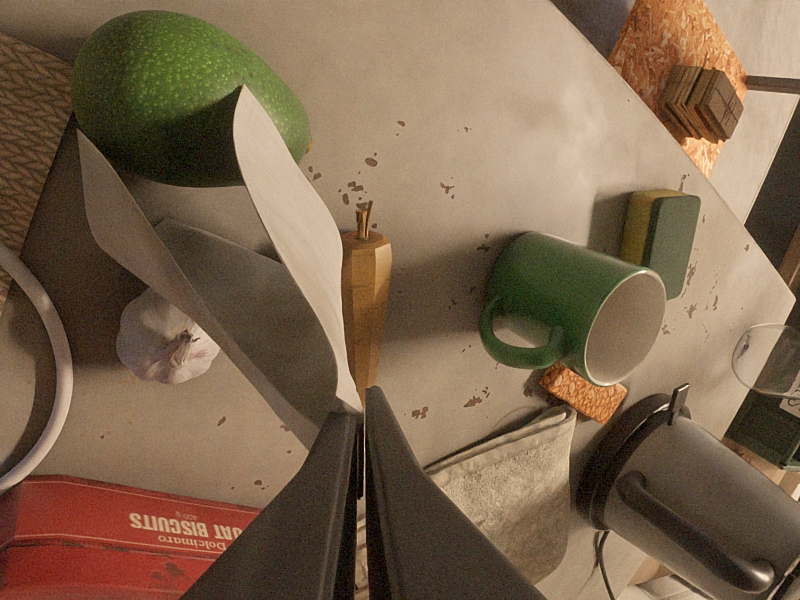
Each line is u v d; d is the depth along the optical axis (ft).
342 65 0.839
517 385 1.366
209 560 0.849
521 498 1.393
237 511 1.028
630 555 2.326
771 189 2.796
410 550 0.176
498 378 1.317
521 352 0.944
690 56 4.522
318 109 0.848
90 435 0.847
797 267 2.476
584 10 4.600
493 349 0.981
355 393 0.289
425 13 0.873
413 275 1.068
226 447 0.995
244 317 0.726
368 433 0.259
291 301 0.804
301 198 0.647
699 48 4.550
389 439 0.251
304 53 0.801
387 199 0.975
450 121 0.979
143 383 0.866
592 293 0.924
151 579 0.732
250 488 1.060
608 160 1.235
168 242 0.776
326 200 0.916
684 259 1.381
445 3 0.883
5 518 0.724
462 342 1.206
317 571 0.164
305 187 0.693
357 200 0.945
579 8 4.563
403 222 1.011
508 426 1.413
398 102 0.913
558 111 1.101
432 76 0.926
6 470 0.789
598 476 1.669
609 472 1.677
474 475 1.320
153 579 0.735
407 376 1.160
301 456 1.095
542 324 1.015
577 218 1.251
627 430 1.669
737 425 2.627
